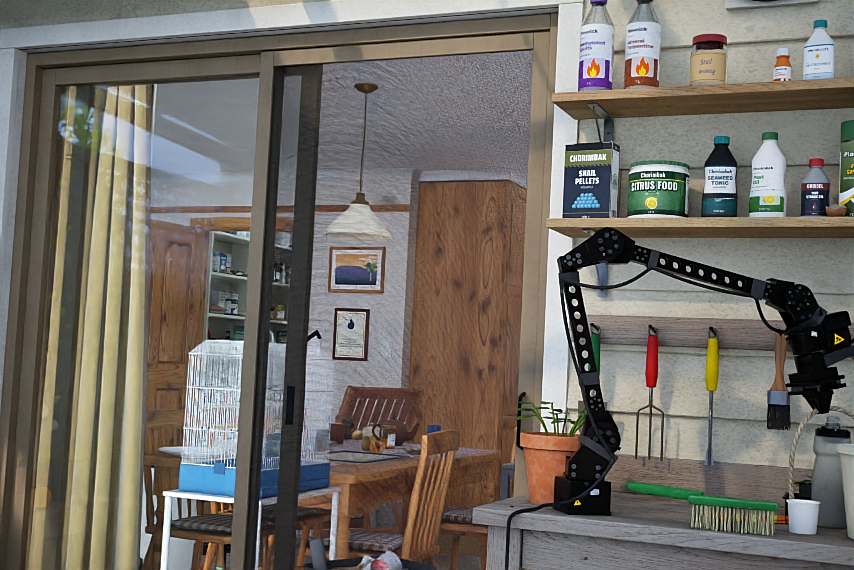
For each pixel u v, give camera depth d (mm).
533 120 2998
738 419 2673
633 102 2671
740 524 2167
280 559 3195
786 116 2695
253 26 3287
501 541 2295
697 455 2707
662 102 2657
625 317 2774
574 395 2834
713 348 2644
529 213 2981
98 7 3533
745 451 2666
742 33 2743
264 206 3302
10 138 3626
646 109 2735
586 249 2305
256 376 3277
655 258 2319
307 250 3242
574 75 2893
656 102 2660
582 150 2733
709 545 2110
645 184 2633
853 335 2567
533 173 2986
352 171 3206
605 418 2304
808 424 2623
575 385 2837
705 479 2666
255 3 3304
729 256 2718
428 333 7285
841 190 2522
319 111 3264
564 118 2894
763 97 2566
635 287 2793
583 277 2849
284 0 3266
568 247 2862
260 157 3321
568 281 2309
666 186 2619
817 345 2290
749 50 2744
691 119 2783
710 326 2692
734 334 2669
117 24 3482
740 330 2665
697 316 2735
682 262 2320
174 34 3395
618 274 2815
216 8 3356
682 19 2808
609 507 2277
